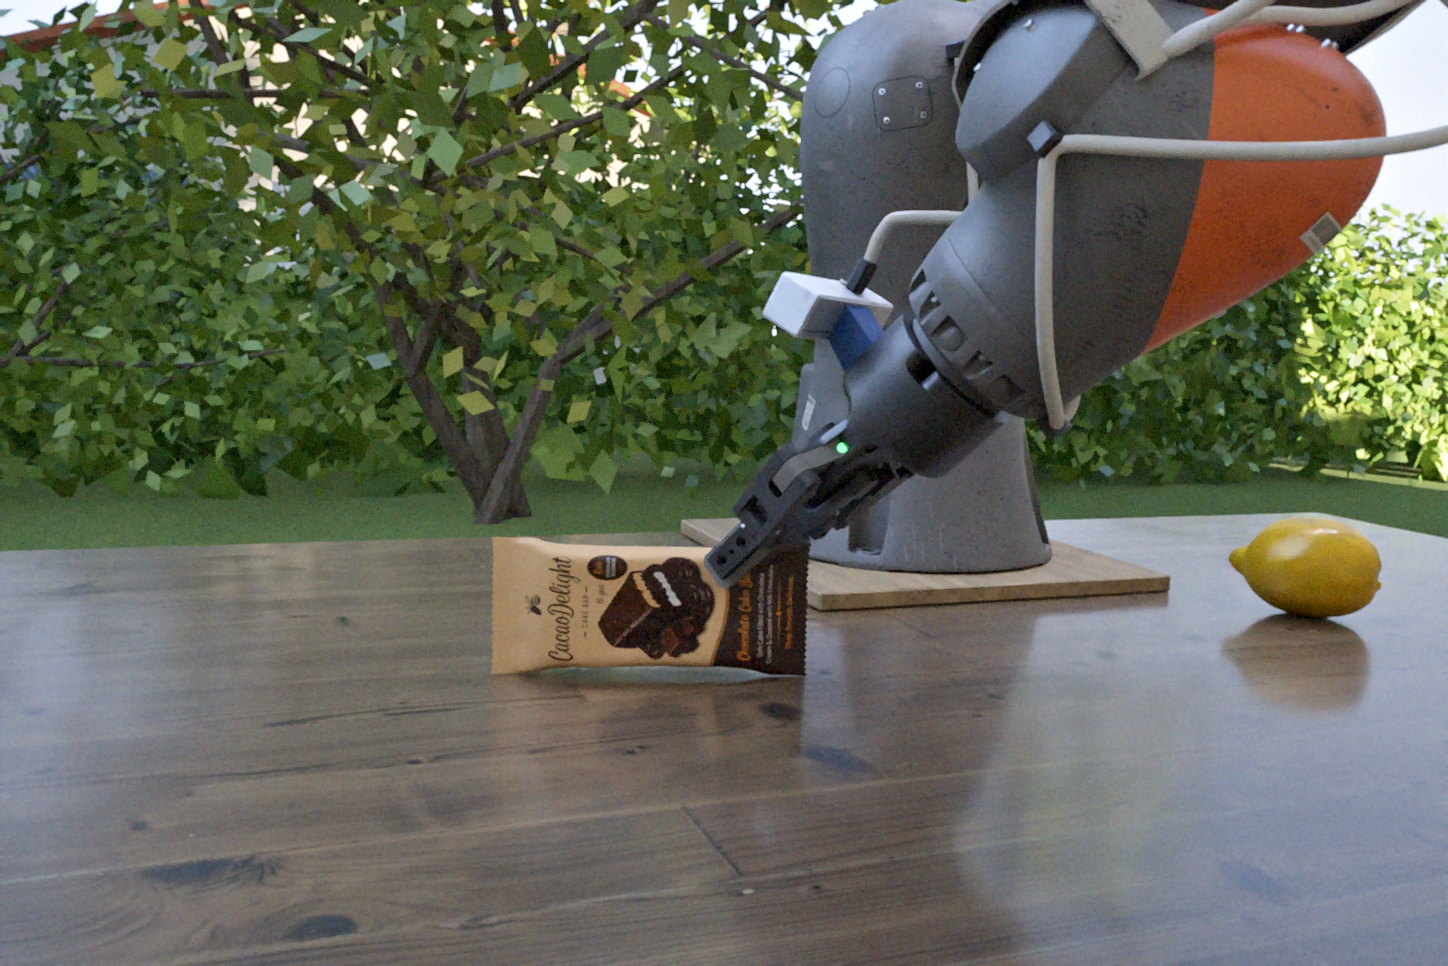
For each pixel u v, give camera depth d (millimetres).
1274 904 431
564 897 417
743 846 463
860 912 414
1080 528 1238
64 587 830
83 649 687
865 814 497
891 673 699
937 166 899
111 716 579
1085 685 690
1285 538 863
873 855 459
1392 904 435
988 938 400
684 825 480
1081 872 451
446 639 736
